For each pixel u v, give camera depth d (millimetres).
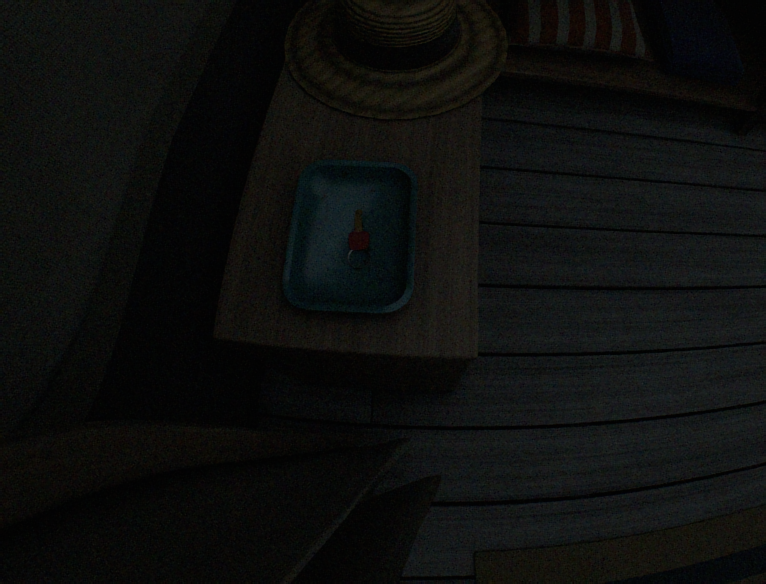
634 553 750
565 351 941
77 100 274
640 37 1156
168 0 375
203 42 461
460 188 575
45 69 249
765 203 1265
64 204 265
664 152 1268
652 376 952
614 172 1194
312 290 470
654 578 728
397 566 210
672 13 1267
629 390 926
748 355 1022
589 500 797
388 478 743
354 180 543
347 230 513
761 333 1058
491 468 794
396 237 523
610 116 1286
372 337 465
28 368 246
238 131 605
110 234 315
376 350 459
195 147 477
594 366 937
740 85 1294
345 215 521
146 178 371
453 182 577
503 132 1178
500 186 1099
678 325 1024
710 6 1341
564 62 1166
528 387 888
